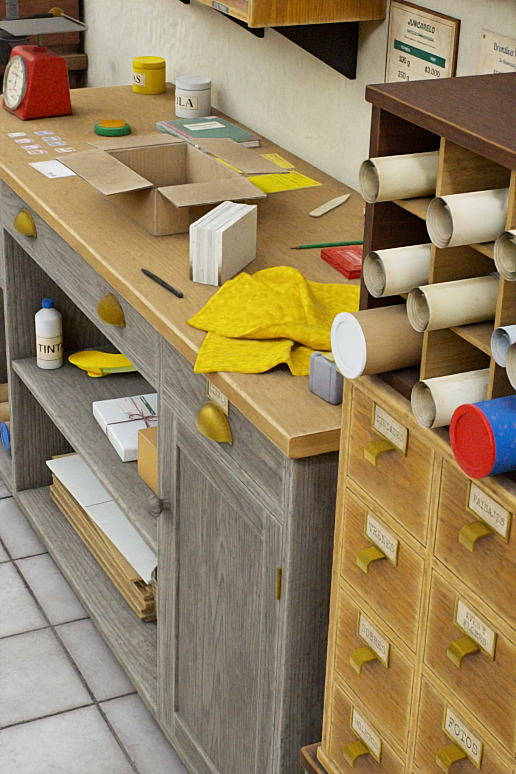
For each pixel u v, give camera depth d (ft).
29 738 8.804
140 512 8.553
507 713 4.855
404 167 4.916
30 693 9.207
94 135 10.355
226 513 7.114
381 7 8.630
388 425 5.283
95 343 10.745
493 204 4.526
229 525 7.104
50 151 9.945
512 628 4.748
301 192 9.264
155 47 12.132
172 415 7.515
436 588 5.160
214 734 7.806
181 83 10.772
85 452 9.223
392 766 5.718
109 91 11.568
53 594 10.245
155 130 10.530
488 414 4.438
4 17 13.278
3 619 9.945
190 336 7.064
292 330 6.876
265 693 6.957
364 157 9.188
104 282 8.184
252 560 6.904
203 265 7.671
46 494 10.938
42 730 8.877
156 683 8.850
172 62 11.845
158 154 9.114
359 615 5.753
